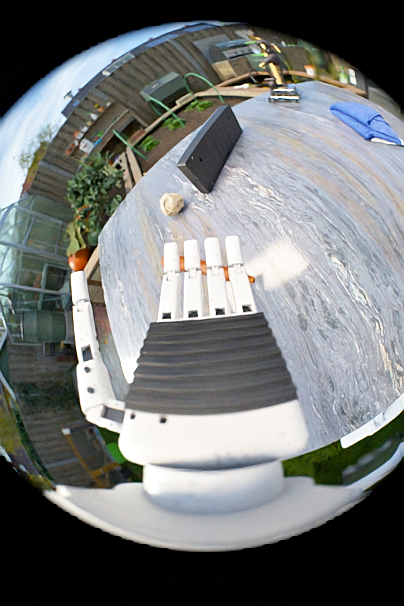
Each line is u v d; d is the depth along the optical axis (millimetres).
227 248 141
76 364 2397
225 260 243
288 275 194
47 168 1425
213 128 200
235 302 117
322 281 170
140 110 1538
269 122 230
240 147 260
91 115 1107
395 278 108
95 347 82
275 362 60
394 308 106
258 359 65
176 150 375
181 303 273
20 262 2313
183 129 793
